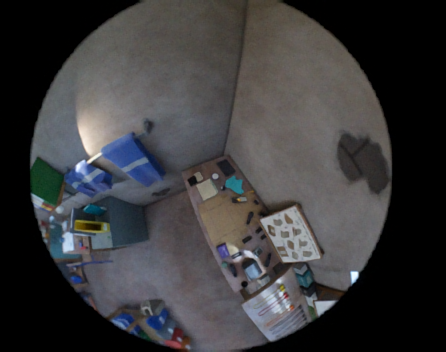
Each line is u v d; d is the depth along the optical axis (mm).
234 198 748
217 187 828
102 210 619
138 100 355
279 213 483
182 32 163
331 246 182
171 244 1114
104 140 384
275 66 237
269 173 580
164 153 751
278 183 529
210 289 762
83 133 255
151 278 763
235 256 527
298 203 411
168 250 1060
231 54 322
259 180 705
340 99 94
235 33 205
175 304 553
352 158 122
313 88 164
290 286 267
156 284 719
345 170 158
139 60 201
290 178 433
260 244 566
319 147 243
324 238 238
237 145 821
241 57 340
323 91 137
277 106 350
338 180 187
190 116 593
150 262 913
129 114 382
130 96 314
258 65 300
